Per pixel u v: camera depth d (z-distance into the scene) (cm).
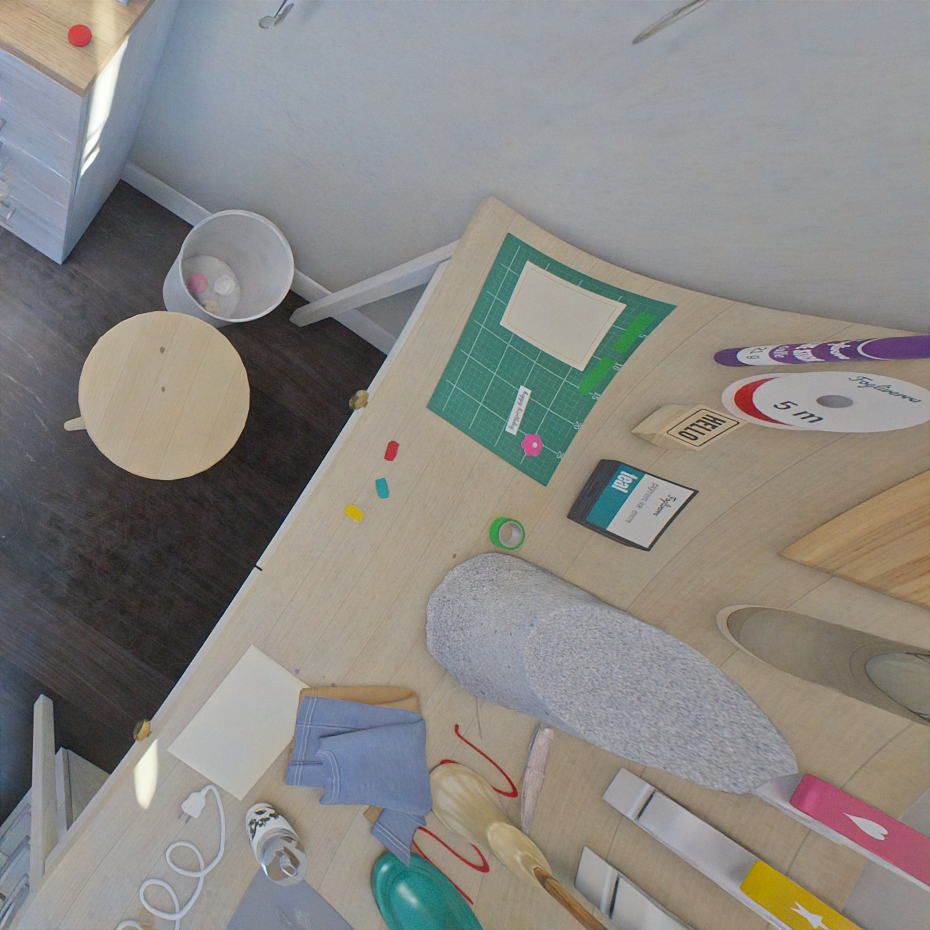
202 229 134.6
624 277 80.3
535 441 78.3
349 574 78.1
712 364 79.6
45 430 154.1
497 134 74.2
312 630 77.7
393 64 74.8
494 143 75.6
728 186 70.4
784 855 76.5
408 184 94.3
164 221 157.2
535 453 78.6
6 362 155.2
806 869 76.5
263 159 114.5
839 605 78.0
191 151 127.7
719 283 80.9
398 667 77.3
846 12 59.2
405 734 72.6
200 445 109.0
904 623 77.9
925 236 72.6
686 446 76.3
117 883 75.8
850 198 70.1
